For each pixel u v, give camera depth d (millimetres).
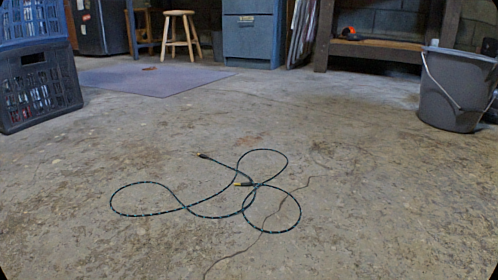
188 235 382
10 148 630
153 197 466
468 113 721
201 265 332
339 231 392
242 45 1829
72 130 757
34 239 348
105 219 405
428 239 367
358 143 698
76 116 879
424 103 833
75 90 923
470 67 655
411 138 735
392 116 922
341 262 337
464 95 699
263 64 1855
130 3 2133
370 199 467
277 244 369
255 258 345
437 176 537
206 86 1326
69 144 664
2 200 423
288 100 1095
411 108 1028
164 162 587
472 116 724
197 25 2620
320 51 1719
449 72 707
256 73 1712
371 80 1575
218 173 546
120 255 340
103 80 1469
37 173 522
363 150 658
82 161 581
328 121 858
